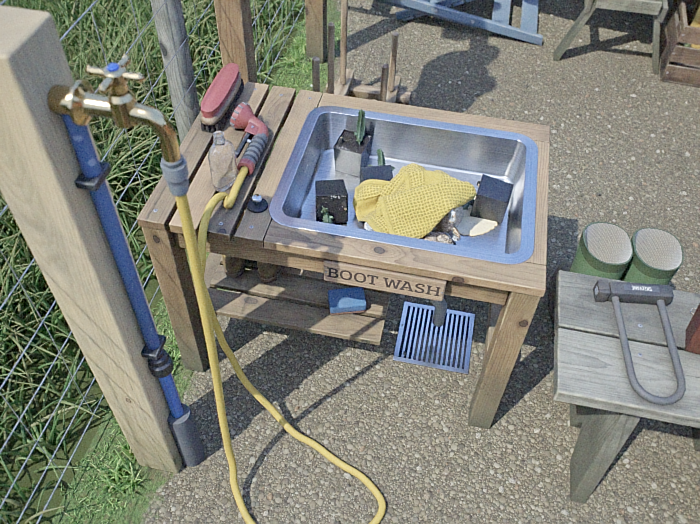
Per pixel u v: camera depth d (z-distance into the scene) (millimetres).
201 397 1698
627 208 2186
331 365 1769
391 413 1682
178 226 1316
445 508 1529
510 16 2969
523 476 1583
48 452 1582
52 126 836
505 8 2902
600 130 2452
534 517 1520
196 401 1690
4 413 1529
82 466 1569
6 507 1504
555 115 2505
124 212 2025
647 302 1346
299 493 1543
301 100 1592
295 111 1564
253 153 1412
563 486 1569
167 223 1337
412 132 1556
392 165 1607
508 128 1542
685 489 1572
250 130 1460
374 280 1309
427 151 1584
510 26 2792
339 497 1539
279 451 1608
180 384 1721
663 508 1541
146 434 1428
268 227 1323
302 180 1485
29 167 861
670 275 1553
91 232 976
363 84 2603
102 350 1189
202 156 1462
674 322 1329
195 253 998
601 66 2727
